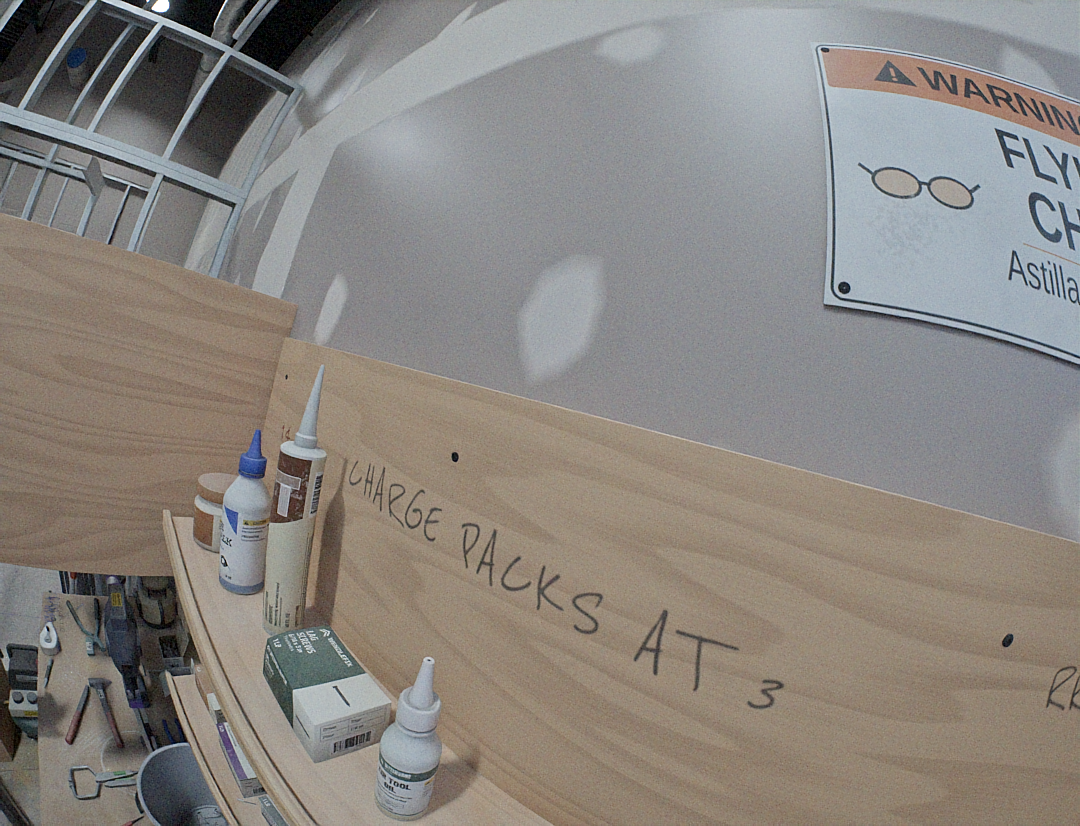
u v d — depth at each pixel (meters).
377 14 0.957
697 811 0.164
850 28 0.182
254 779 0.316
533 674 0.248
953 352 0.152
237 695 0.237
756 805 0.147
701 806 0.164
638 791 0.189
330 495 0.425
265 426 0.582
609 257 0.289
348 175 0.615
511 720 0.251
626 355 0.270
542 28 0.392
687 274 0.253
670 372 0.251
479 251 0.370
